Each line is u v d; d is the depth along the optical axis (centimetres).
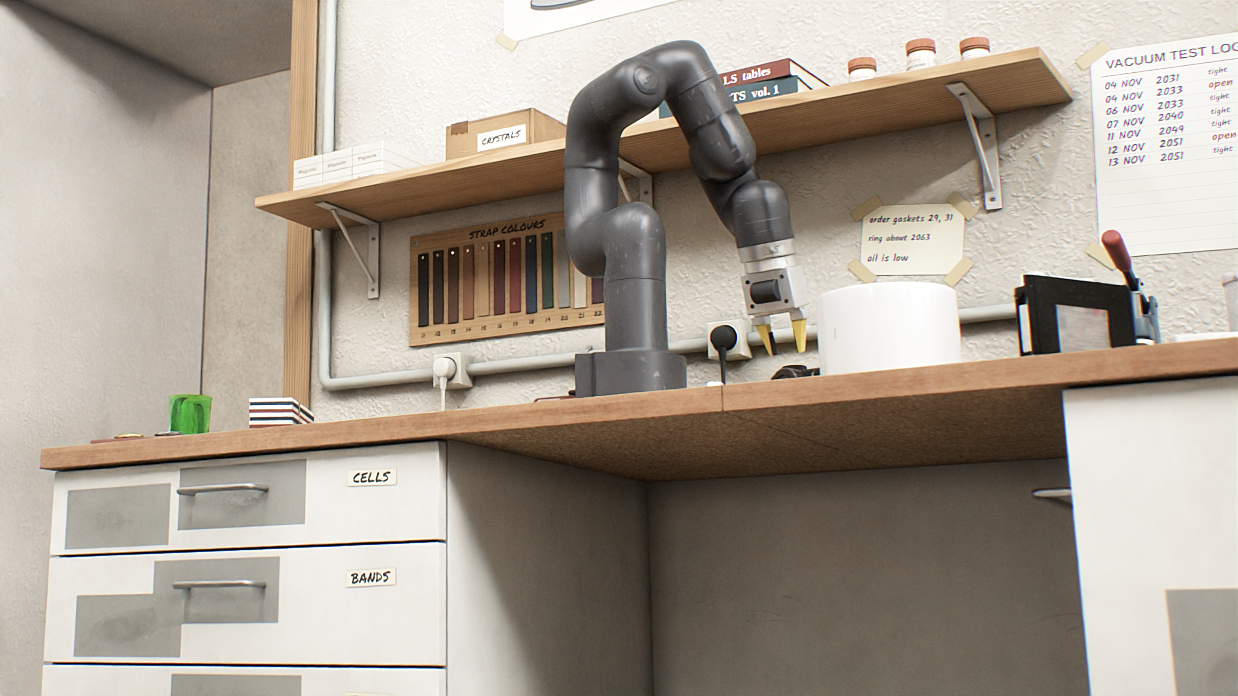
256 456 213.9
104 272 394.5
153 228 411.6
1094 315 179.0
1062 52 227.1
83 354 384.7
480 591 201.3
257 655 206.9
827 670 224.3
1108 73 222.8
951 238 230.3
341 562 202.5
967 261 228.3
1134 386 154.5
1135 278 198.1
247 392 442.5
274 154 467.2
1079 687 205.8
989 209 227.7
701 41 260.1
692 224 254.1
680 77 213.1
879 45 242.7
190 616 214.5
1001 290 224.9
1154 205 215.8
